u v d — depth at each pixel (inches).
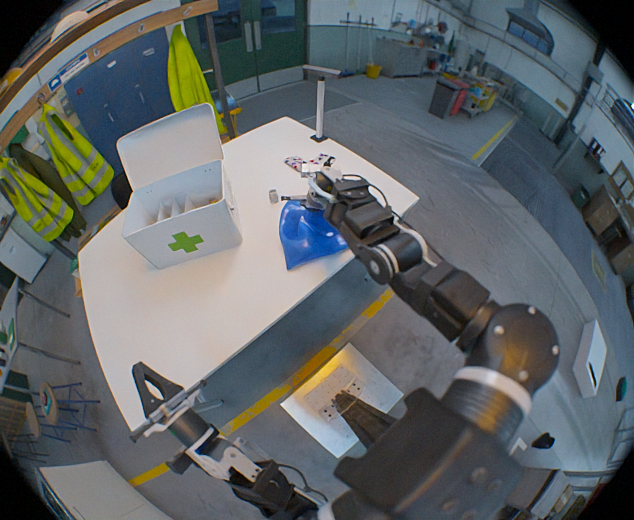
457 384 6.92
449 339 9.55
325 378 30.94
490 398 5.17
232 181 31.72
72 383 37.21
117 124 57.69
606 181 56.18
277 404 44.29
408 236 12.60
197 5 17.17
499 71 146.66
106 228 27.81
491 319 7.34
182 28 50.27
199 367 19.88
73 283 53.94
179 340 20.99
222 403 42.43
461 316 8.31
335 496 33.13
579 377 37.72
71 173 22.92
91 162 25.66
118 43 13.57
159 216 23.62
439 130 101.11
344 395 26.91
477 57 149.76
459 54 167.32
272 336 51.61
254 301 23.46
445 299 8.97
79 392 36.58
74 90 29.32
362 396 29.55
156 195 23.27
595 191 70.87
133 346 20.02
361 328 53.02
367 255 12.94
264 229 27.67
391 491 3.79
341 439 26.70
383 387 30.47
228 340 21.41
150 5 27.41
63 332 44.69
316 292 57.01
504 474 2.90
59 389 34.15
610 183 52.52
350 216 13.55
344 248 25.80
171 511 24.65
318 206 20.53
